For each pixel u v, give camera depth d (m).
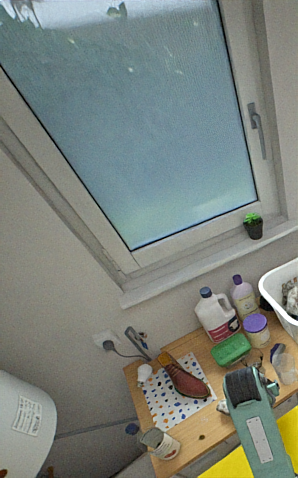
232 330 1.286
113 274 1.030
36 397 0.798
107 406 1.358
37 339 0.965
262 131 0.943
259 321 1.175
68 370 1.111
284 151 1.038
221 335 1.257
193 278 1.168
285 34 0.811
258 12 0.770
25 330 0.924
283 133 0.993
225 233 1.187
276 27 0.789
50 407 0.828
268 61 0.837
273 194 1.198
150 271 1.105
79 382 1.177
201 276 1.185
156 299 1.132
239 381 0.511
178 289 1.161
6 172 0.672
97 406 1.321
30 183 0.709
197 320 1.333
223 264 1.210
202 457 1.096
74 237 0.835
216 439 1.011
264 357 1.219
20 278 0.824
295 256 1.436
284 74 0.875
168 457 0.946
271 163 1.103
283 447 0.586
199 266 1.099
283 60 0.850
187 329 1.333
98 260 0.948
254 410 0.534
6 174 0.674
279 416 1.302
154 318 1.185
